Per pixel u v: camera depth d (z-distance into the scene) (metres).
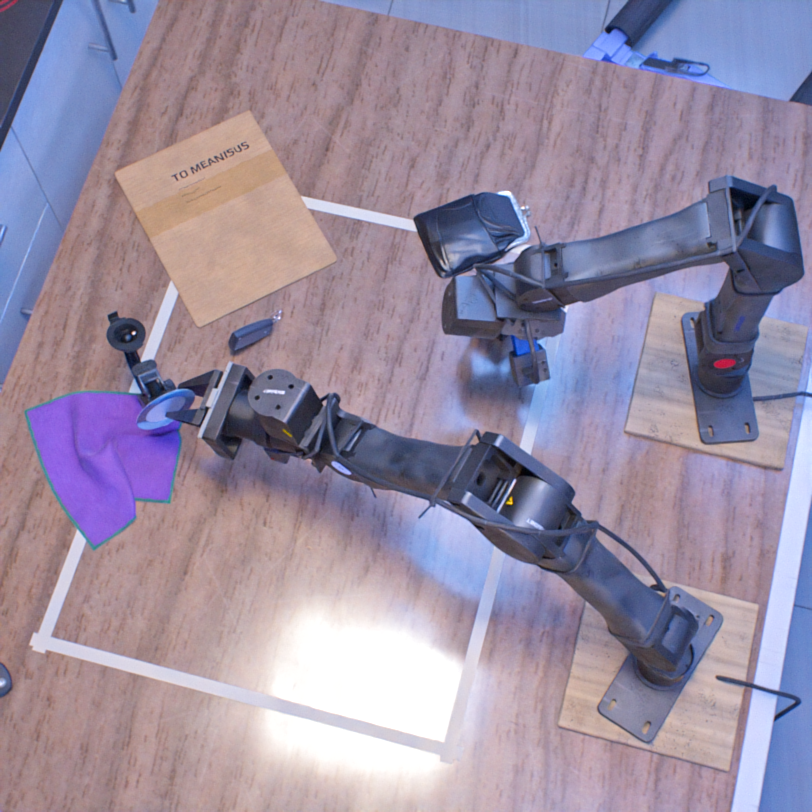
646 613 1.544
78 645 1.732
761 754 1.677
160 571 1.766
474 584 1.755
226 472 1.814
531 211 1.949
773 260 1.439
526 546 1.420
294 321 1.892
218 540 1.780
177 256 1.925
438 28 2.064
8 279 2.075
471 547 1.773
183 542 1.780
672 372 1.846
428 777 1.669
